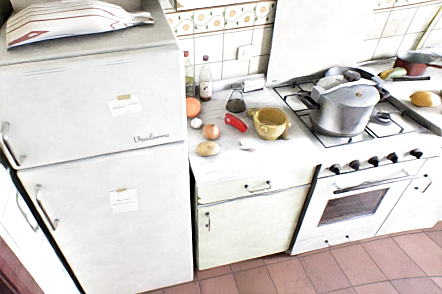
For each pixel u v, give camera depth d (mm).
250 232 1461
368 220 1599
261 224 1435
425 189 1425
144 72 784
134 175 1015
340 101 1149
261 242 1544
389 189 1438
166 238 1291
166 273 1482
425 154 1320
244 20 1409
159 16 972
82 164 940
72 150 896
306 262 1702
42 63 742
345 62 1633
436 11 1594
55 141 864
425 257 1712
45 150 876
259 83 1552
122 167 981
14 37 782
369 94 1162
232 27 1418
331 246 1618
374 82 1212
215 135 1265
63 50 795
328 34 1511
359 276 1631
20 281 877
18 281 867
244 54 1510
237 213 1337
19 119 797
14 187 944
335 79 1258
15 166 890
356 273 1643
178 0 974
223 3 1009
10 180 925
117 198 1068
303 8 1404
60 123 830
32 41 824
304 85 1633
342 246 1764
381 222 1643
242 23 1416
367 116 1184
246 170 1144
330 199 1387
